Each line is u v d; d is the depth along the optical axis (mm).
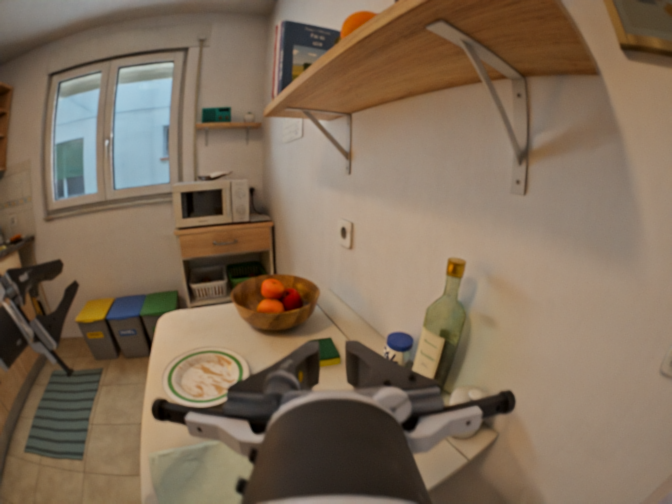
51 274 207
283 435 67
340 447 57
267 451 63
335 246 898
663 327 114
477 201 391
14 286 145
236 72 1550
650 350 128
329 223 921
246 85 1612
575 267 246
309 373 162
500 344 365
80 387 1037
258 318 630
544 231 288
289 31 538
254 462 66
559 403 249
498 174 346
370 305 735
